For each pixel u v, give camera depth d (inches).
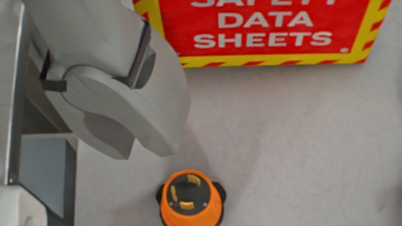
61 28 16.68
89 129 19.70
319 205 25.96
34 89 63.46
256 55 27.50
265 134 27.30
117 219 26.07
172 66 20.27
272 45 26.63
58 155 50.15
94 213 26.20
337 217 25.72
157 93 19.22
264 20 24.64
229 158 26.94
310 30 25.40
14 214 14.49
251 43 26.45
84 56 17.56
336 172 26.49
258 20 24.63
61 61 17.95
